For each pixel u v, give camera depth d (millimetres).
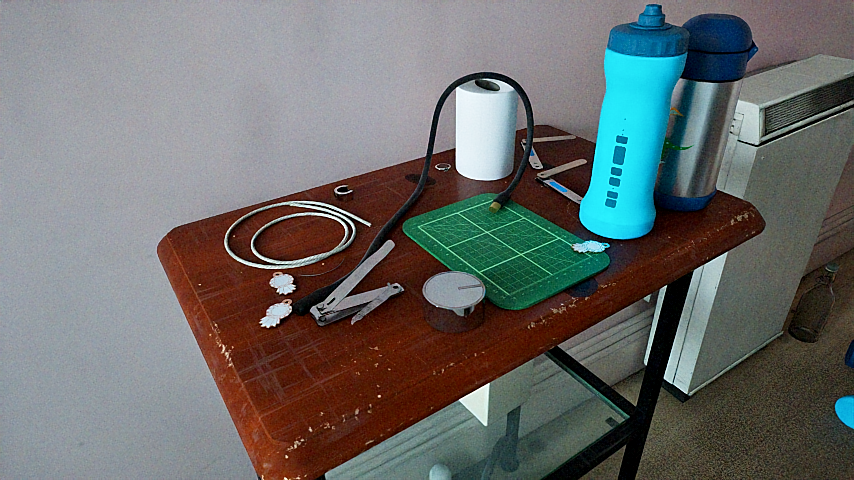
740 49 495
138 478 744
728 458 1156
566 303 453
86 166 546
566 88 845
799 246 1206
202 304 463
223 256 525
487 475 974
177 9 528
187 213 620
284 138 642
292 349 412
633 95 467
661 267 505
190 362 707
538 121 845
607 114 492
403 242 540
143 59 531
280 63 601
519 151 733
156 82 546
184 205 614
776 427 1221
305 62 615
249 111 607
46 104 506
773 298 1260
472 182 654
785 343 1450
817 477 1114
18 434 629
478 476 1132
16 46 477
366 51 648
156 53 535
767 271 1172
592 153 721
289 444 341
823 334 1477
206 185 618
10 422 619
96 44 506
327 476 939
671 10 892
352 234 549
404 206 588
